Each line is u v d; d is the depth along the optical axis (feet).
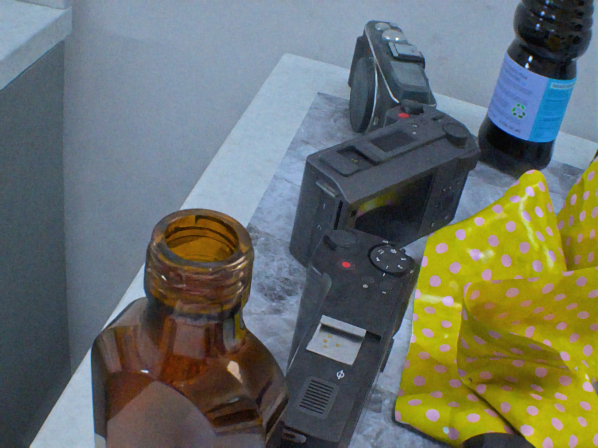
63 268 2.829
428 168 1.448
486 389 1.217
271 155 1.775
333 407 0.910
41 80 2.234
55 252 2.714
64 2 2.224
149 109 2.511
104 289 3.031
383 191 1.381
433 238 1.465
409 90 1.618
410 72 1.686
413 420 1.195
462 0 2.048
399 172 1.408
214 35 2.304
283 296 1.406
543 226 1.472
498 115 1.799
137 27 2.352
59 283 2.827
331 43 2.225
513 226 1.447
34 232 2.494
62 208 2.672
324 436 0.875
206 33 2.307
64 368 3.106
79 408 1.159
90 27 2.391
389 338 1.065
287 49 2.271
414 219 1.524
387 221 1.452
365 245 1.156
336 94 2.048
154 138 2.570
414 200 1.480
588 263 1.465
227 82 2.384
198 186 1.643
